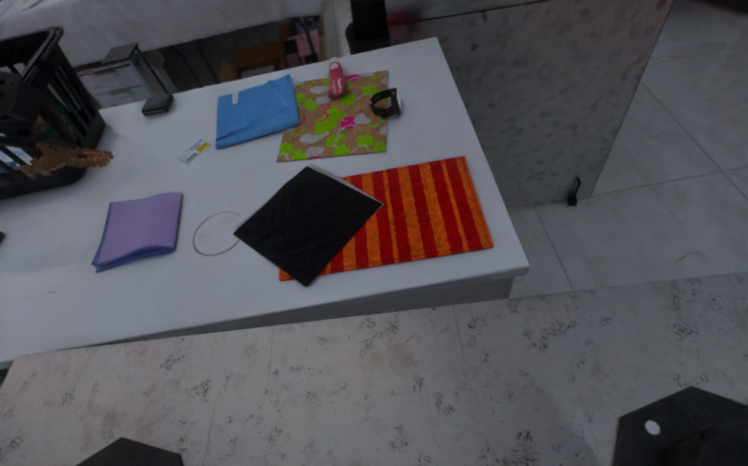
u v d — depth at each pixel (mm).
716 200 1614
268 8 2050
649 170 1753
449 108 835
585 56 1173
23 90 401
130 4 1963
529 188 1648
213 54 3022
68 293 707
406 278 616
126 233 752
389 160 773
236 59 2549
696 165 1729
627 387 447
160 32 2075
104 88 2350
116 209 791
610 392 446
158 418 511
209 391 521
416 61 955
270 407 497
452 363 492
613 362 464
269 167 817
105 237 754
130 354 572
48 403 548
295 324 558
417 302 658
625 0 1045
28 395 560
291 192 755
